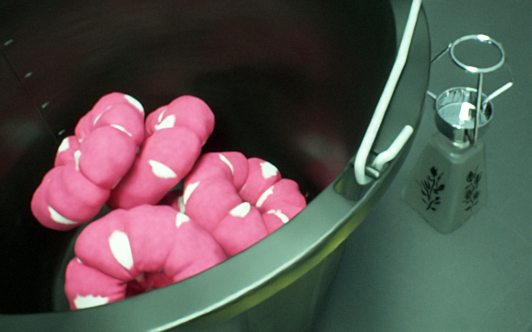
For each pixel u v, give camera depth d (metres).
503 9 0.712
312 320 0.404
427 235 0.525
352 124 0.399
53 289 0.498
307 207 0.237
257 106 0.515
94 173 0.400
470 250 0.513
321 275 0.332
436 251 0.515
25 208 0.482
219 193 0.446
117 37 0.483
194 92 0.527
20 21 0.437
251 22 0.461
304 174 0.517
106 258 0.378
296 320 0.356
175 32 0.487
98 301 0.382
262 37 0.464
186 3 0.469
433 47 0.678
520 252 0.509
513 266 0.501
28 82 0.460
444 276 0.500
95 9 0.463
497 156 0.575
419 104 0.268
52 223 0.424
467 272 0.500
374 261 0.513
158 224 0.378
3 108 0.449
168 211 0.387
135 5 0.469
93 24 0.469
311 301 0.357
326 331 0.477
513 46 0.670
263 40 0.466
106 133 0.407
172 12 0.475
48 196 0.411
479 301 0.484
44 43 0.457
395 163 0.249
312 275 0.317
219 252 0.384
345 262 0.514
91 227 0.387
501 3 0.719
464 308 0.481
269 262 0.223
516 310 0.477
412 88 0.274
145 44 0.493
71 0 0.451
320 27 0.412
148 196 0.442
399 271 0.505
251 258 0.224
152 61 0.504
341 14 0.383
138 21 0.478
